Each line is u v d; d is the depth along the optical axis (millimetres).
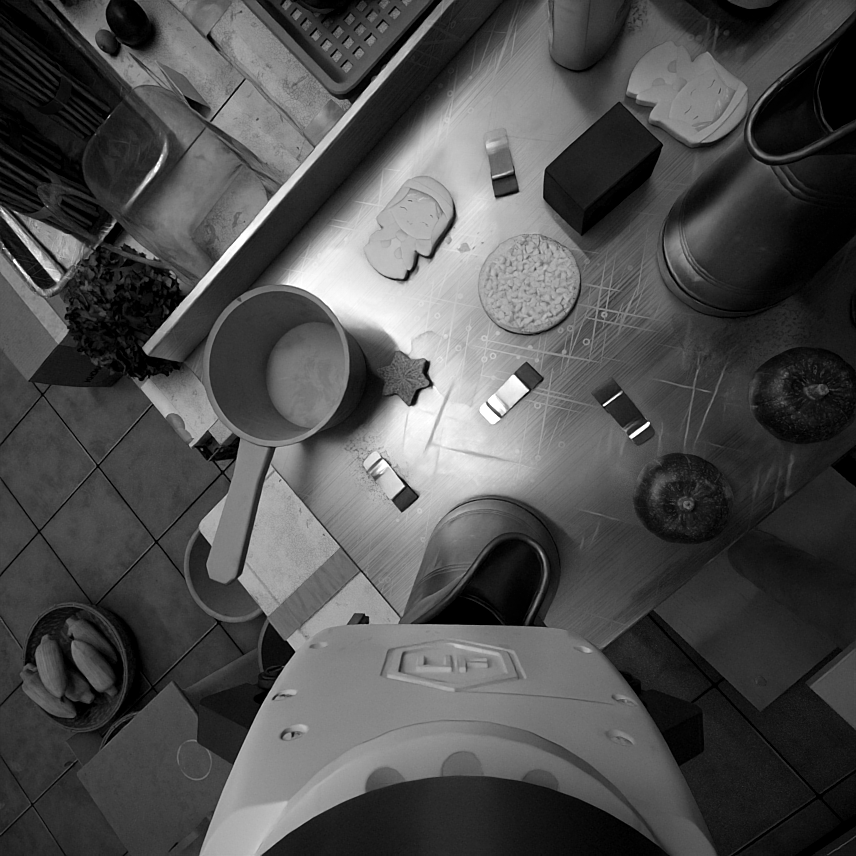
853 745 1067
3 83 819
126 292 794
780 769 1097
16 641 1569
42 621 1479
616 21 410
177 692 963
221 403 441
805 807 1087
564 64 440
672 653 1147
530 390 451
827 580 761
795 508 1078
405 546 480
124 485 1481
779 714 1098
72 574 1522
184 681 1434
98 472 1502
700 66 414
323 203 498
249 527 433
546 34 451
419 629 170
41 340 1239
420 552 476
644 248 433
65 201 905
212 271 470
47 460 1544
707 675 1131
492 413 460
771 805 1101
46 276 984
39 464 1551
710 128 412
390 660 142
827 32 402
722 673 1109
